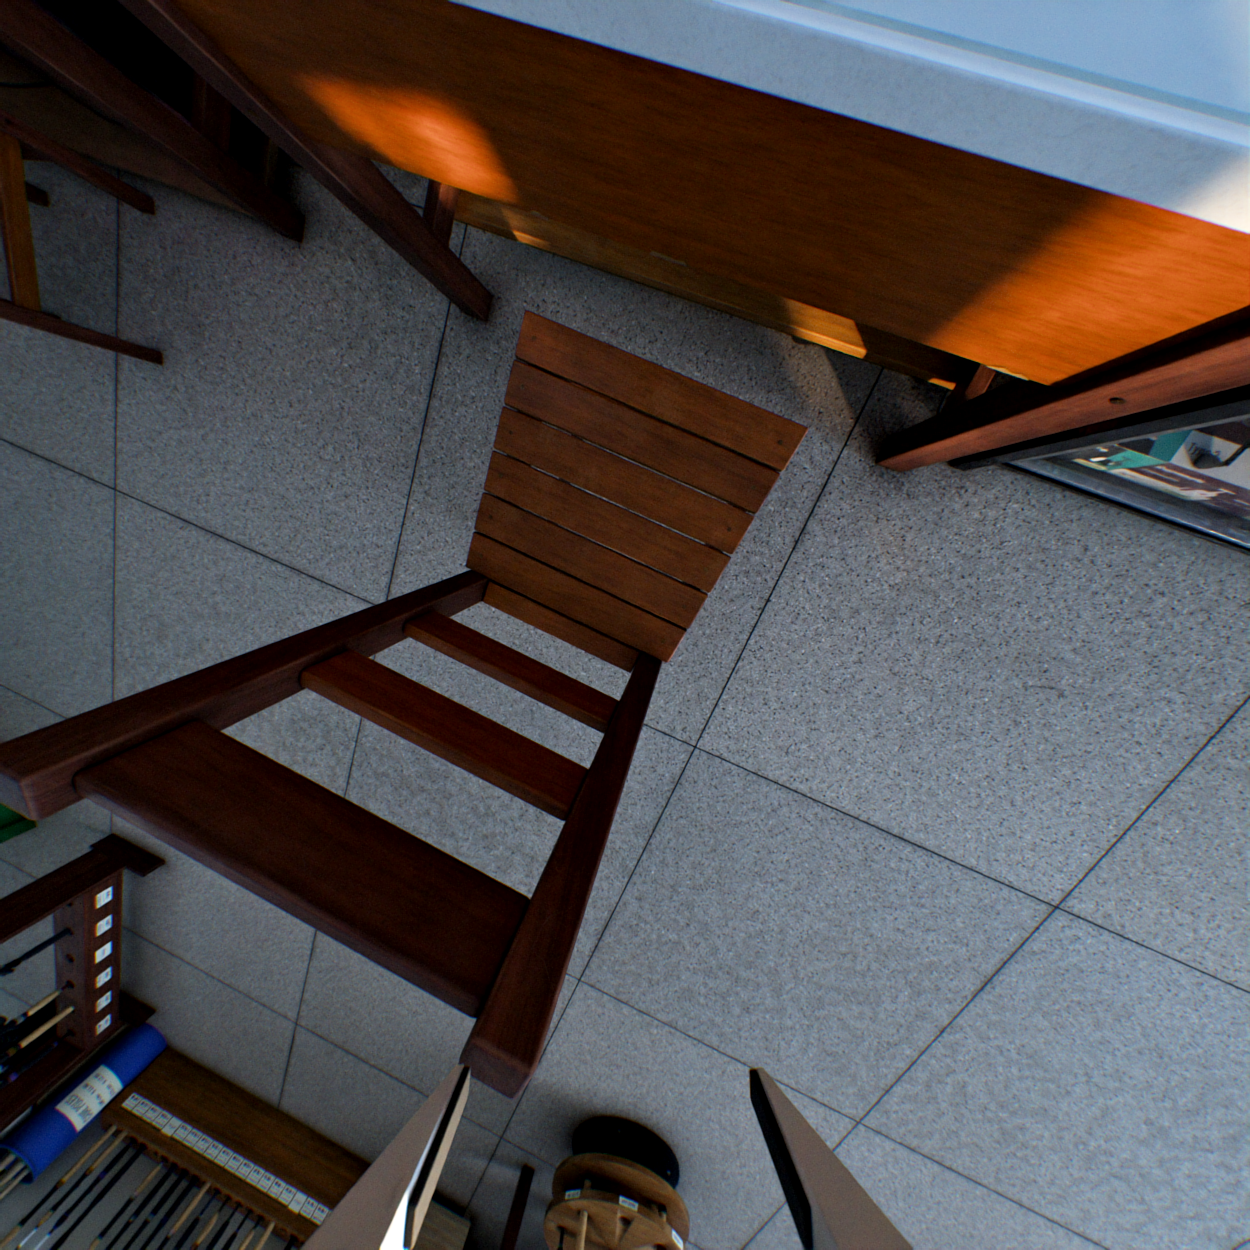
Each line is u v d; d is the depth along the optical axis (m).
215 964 1.776
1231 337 0.298
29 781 0.217
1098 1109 1.152
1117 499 0.733
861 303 0.431
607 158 0.372
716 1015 1.329
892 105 0.231
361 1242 0.072
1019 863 1.039
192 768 0.259
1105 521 0.849
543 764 0.372
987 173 0.264
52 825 1.769
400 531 1.152
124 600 1.402
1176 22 0.189
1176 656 0.879
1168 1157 1.145
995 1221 1.306
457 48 0.322
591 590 0.619
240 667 0.327
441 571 1.156
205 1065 1.975
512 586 0.641
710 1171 1.495
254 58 0.421
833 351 0.871
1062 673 0.926
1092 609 0.888
